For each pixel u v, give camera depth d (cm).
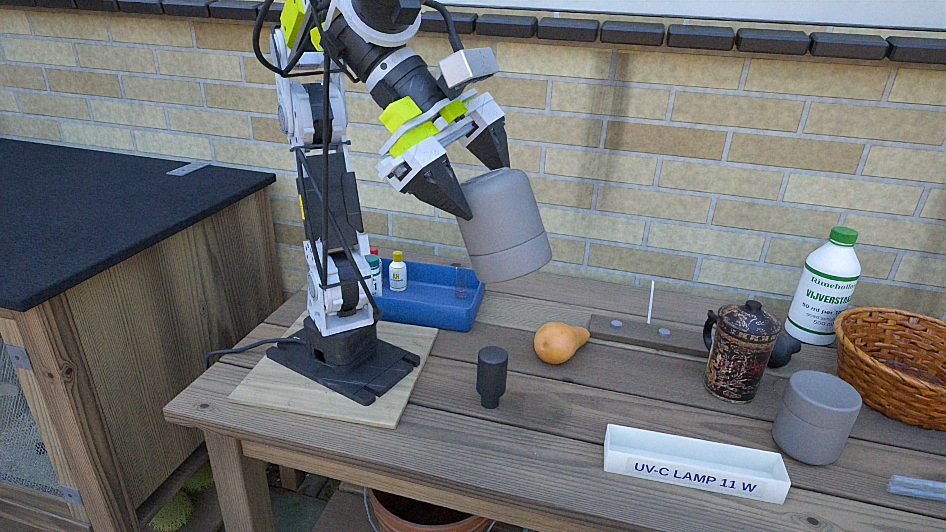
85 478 95.2
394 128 50.3
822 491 70.1
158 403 106.3
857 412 69.2
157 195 112.5
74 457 93.4
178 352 109.4
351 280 77.4
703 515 66.0
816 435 70.4
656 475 69.9
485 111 59.4
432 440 75.1
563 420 79.5
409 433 76.1
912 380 76.4
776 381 89.4
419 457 72.4
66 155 133.8
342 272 77.3
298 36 65.1
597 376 88.8
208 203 109.6
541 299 110.4
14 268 83.4
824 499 68.8
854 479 71.8
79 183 116.9
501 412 80.5
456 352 93.1
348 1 49.3
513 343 96.1
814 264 95.1
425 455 72.7
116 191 113.6
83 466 93.8
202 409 78.8
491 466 71.5
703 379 88.8
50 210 103.6
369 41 50.0
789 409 72.5
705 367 92.0
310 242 73.8
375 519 127.4
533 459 72.8
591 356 93.6
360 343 84.4
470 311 96.6
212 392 82.0
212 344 118.8
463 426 77.7
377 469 72.1
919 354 92.6
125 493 101.5
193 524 138.5
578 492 68.3
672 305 109.7
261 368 85.9
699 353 94.2
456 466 71.2
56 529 104.9
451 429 77.1
